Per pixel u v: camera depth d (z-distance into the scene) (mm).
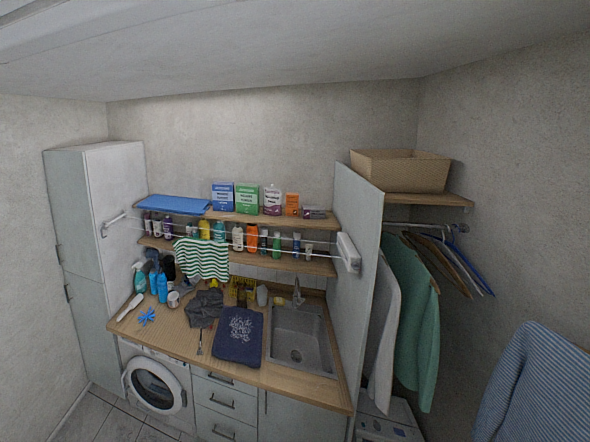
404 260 820
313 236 1326
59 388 1237
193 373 1063
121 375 1293
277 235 1250
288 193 1239
